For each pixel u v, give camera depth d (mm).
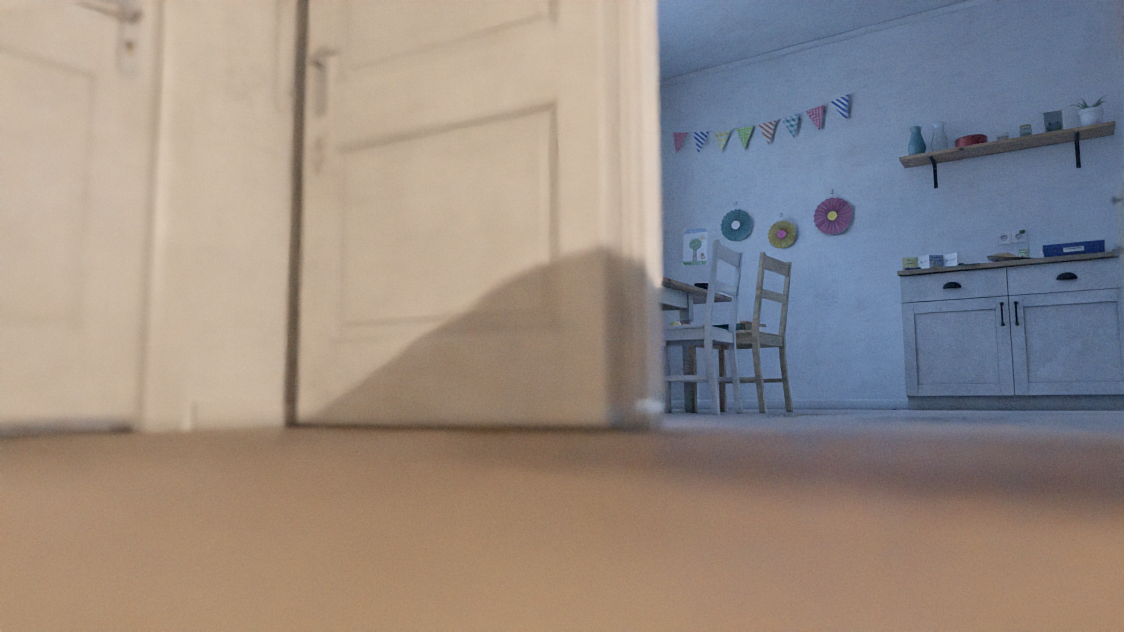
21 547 377
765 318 5856
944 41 5308
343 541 388
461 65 1990
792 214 5804
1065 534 397
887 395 5328
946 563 328
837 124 5671
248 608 263
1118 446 1116
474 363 1890
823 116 5734
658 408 1849
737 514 472
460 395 1901
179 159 2014
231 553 359
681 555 348
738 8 5309
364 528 428
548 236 1838
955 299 4775
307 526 436
